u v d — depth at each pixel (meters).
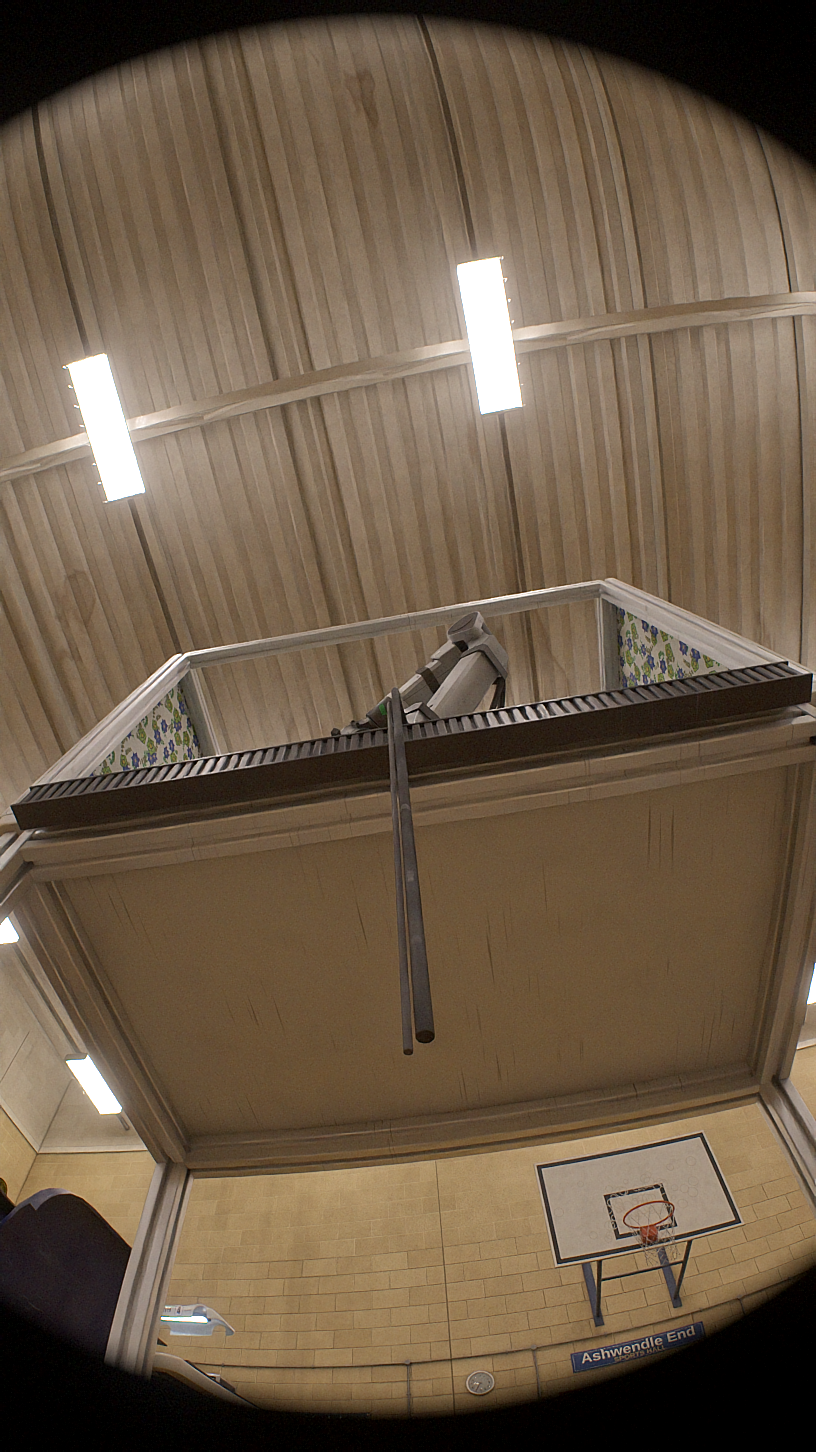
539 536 6.892
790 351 6.144
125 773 0.628
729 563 7.041
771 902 0.677
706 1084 0.770
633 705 0.559
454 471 6.632
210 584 7.079
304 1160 0.782
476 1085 0.785
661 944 0.696
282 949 0.694
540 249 5.808
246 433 6.476
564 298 5.974
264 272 5.770
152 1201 0.738
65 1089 10.072
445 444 6.529
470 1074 0.776
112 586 7.078
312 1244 7.110
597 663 7.504
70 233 5.563
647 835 0.640
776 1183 6.460
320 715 7.693
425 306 6.017
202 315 6.054
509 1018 0.737
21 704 7.646
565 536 6.896
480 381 5.236
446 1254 6.715
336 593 6.990
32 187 5.488
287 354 6.185
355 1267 6.754
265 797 0.607
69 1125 9.372
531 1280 6.224
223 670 7.520
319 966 0.704
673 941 0.695
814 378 6.241
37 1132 9.071
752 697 0.556
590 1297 5.873
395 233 5.791
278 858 0.648
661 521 6.694
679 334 6.080
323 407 6.399
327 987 0.716
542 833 0.638
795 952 0.651
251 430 6.465
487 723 0.587
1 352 6.137
